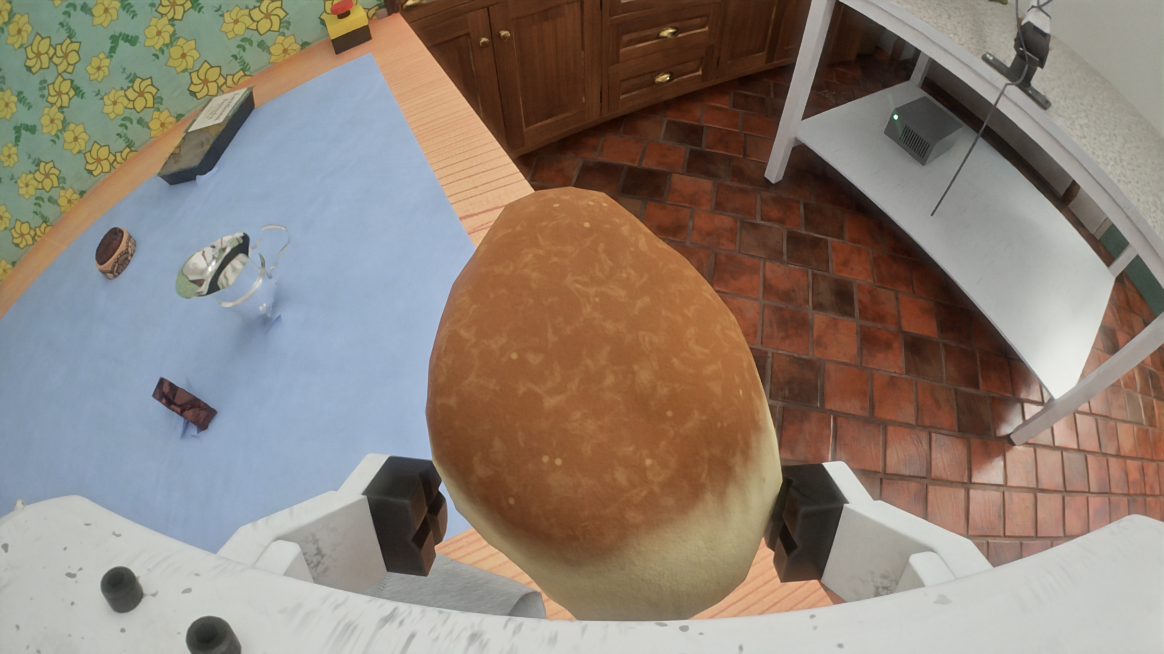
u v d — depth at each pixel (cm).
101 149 53.2
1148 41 76.6
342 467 35.1
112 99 49.0
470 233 46.8
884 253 163.9
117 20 39.8
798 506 8.0
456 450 7.4
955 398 135.7
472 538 33.1
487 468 7.2
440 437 7.7
